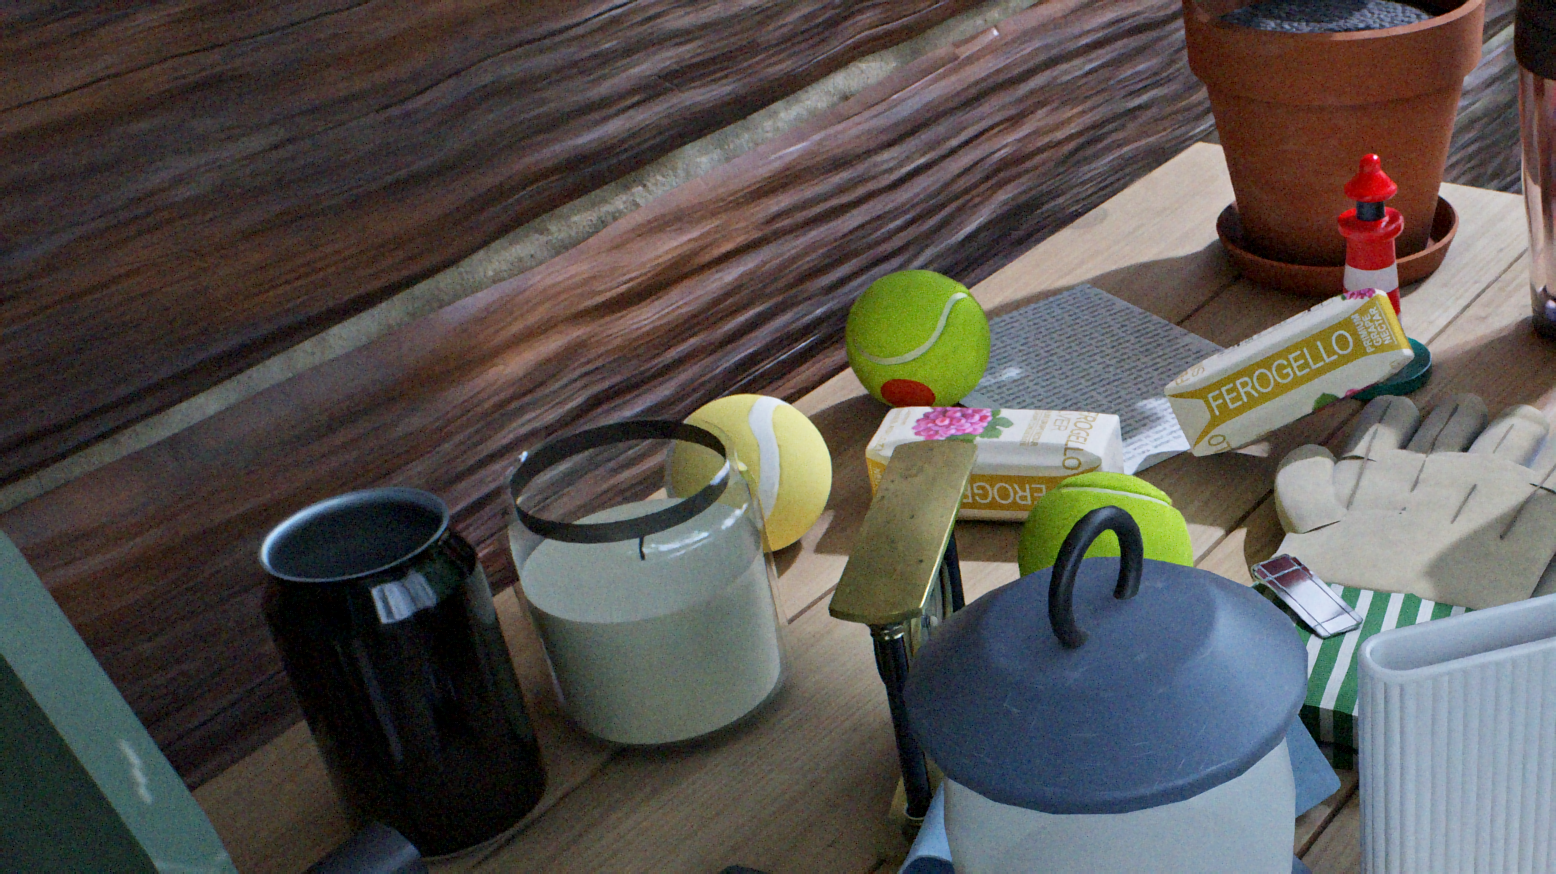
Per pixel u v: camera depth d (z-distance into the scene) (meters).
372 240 0.770
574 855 0.661
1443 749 0.568
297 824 0.680
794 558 0.815
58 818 0.300
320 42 0.730
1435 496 0.789
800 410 0.925
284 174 0.731
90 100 0.662
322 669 0.605
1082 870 0.471
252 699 0.774
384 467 0.802
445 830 0.646
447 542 0.620
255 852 0.668
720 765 0.700
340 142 0.747
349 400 0.781
